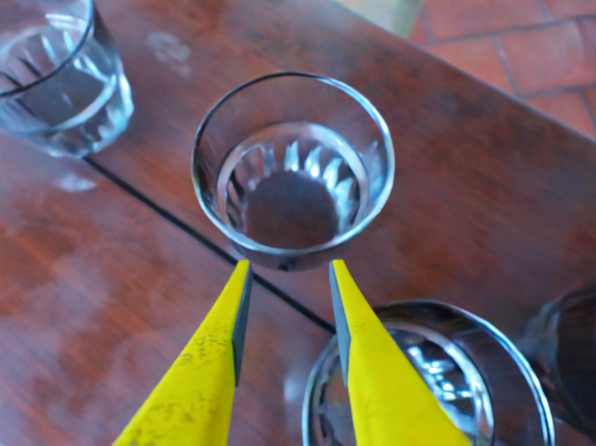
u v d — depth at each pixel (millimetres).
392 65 299
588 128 1173
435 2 1311
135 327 246
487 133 282
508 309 247
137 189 272
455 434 81
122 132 285
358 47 304
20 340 244
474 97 291
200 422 85
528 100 1202
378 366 101
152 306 249
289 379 236
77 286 254
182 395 92
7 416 232
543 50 1252
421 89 293
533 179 272
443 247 259
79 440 228
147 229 264
